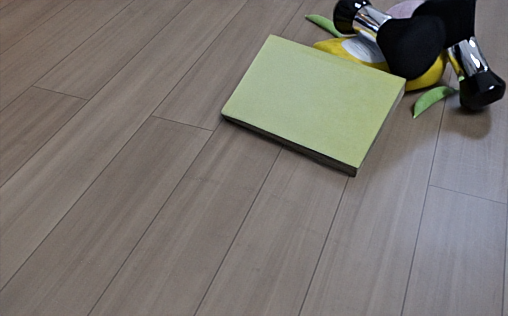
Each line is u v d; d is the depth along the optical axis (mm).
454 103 714
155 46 785
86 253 515
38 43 778
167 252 520
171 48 783
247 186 588
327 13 878
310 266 515
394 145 648
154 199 569
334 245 535
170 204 565
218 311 476
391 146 646
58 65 740
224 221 551
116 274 500
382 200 582
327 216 562
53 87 703
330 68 646
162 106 684
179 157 617
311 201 576
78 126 649
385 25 663
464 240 546
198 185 586
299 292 494
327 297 491
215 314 474
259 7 884
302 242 536
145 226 542
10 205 555
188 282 497
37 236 528
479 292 502
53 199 563
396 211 571
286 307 482
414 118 688
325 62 650
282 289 495
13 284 487
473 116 696
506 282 511
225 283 498
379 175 609
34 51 763
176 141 637
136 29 817
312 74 648
